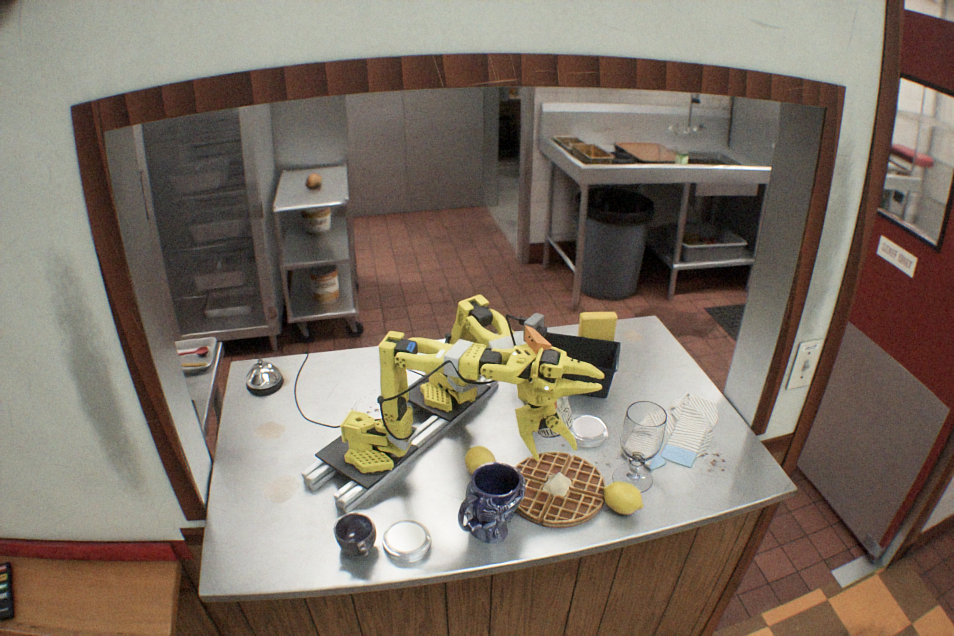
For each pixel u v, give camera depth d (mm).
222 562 896
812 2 771
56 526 951
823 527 2238
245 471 1088
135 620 893
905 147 4403
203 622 1147
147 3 593
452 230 4915
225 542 934
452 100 4867
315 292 3440
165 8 604
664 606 1530
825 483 2347
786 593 1971
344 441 1070
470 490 945
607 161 3396
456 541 970
